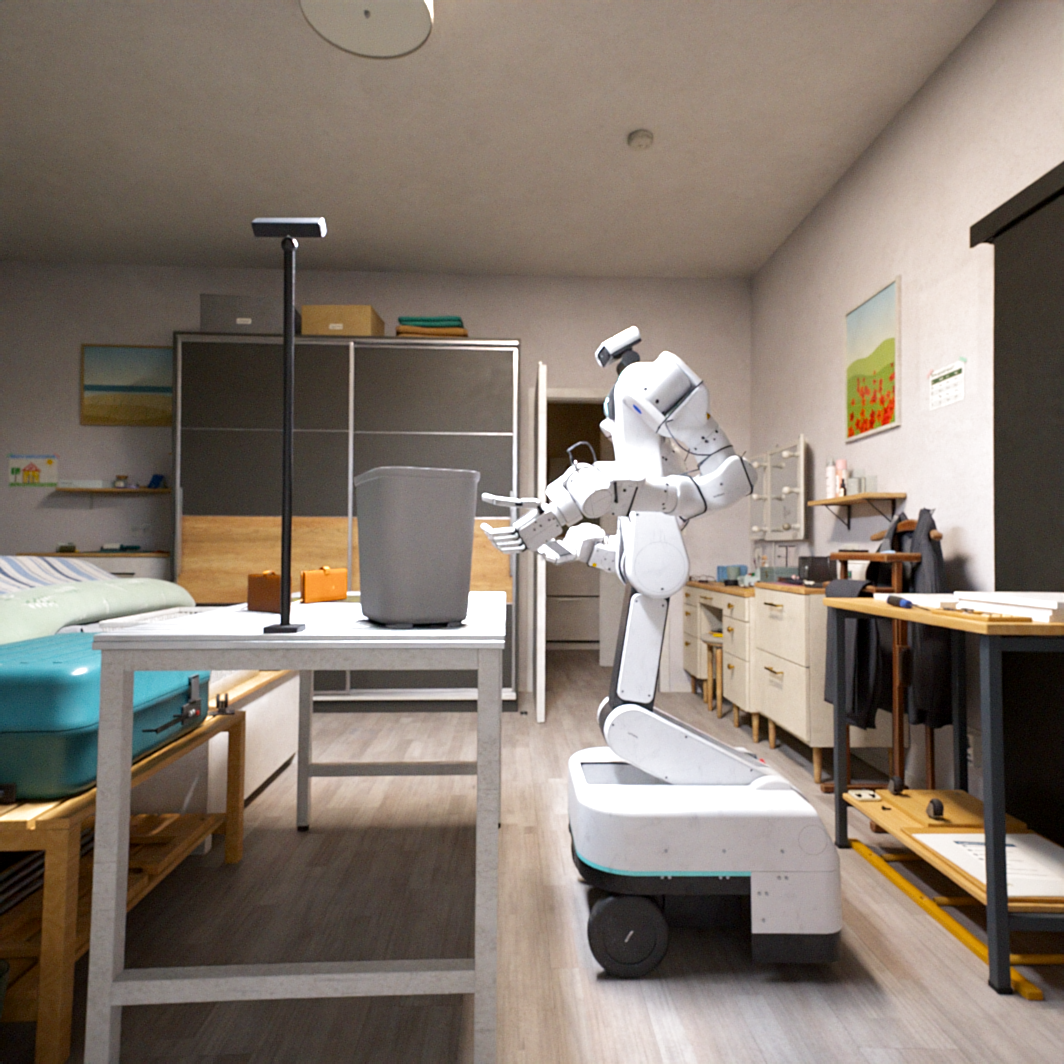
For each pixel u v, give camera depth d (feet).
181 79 9.649
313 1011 4.982
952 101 9.027
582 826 5.563
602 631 19.336
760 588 11.478
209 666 4.176
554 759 10.808
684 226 13.724
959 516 8.720
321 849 7.586
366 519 4.794
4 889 5.757
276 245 14.730
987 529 8.221
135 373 15.789
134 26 8.726
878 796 7.540
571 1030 4.791
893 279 10.157
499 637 4.225
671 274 16.079
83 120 10.622
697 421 5.347
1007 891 5.302
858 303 11.150
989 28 8.392
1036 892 5.494
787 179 12.029
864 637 8.636
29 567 9.435
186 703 6.338
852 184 11.556
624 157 11.352
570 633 22.337
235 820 7.273
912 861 7.440
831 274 12.236
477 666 4.239
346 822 8.320
